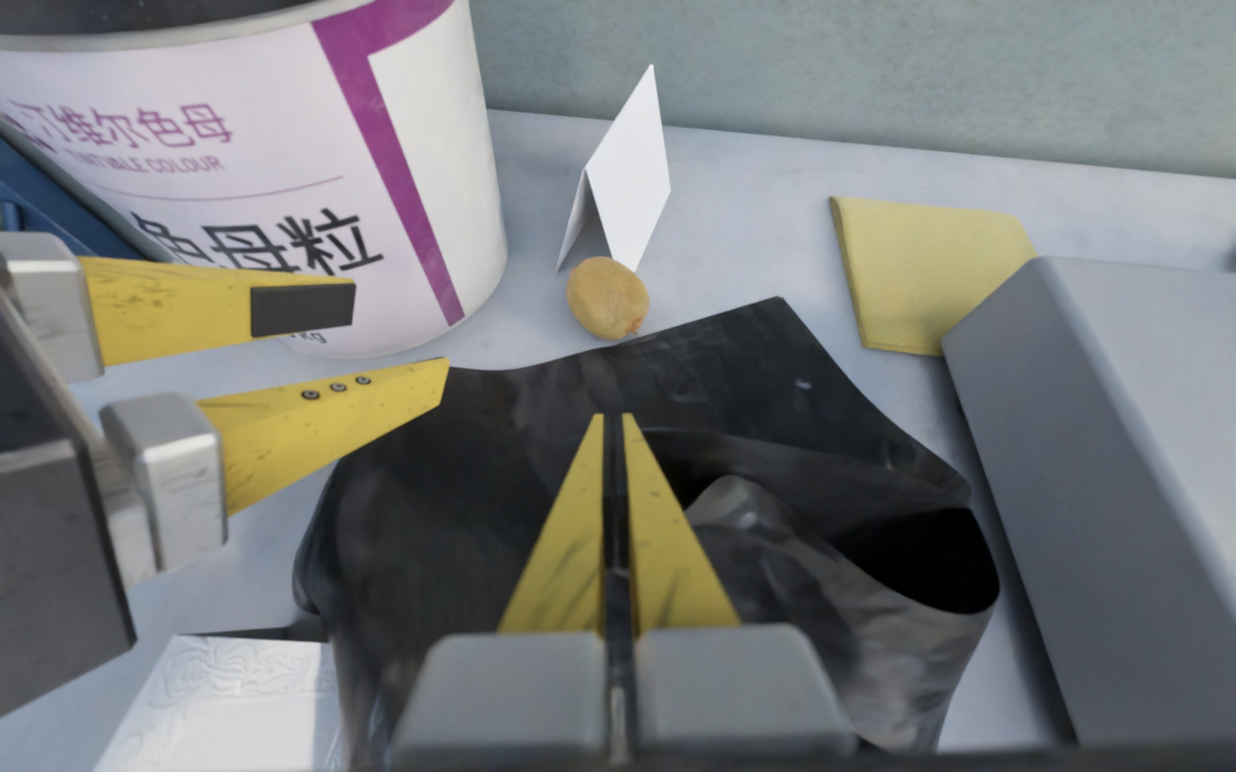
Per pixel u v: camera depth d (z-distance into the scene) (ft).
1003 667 0.663
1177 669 0.471
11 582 0.203
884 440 0.806
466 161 0.742
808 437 0.843
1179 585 0.477
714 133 1.395
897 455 0.778
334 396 0.349
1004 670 0.661
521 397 0.860
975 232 1.159
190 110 0.466
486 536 0.684
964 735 0.618
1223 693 0.435
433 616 0.565
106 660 0.267
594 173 0.808
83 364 0.365
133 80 0.434
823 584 0.399
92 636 0.251
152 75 0.434
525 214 1.160
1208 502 0.483
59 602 0.225
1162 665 0.484
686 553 0.192
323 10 0.461
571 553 0.193
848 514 0.481
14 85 0.436
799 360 0.934
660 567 0.184
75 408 0.265
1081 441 0.595
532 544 0.707
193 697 0.406
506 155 1.294
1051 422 0.639
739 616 0.480
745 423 0.854
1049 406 0.645
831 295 1.048
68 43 0.402
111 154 0.498
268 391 0.324
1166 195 1.308
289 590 0.682
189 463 0.257
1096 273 0.668
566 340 0.951
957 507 0.504
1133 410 0.546
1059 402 0.631
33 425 0.191
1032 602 0.640
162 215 0.579
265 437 0.311
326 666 0.535
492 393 0.837
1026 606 0.708
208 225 0.588
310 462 0.365
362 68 0.519
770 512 0.421
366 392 0.378
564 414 0.848
